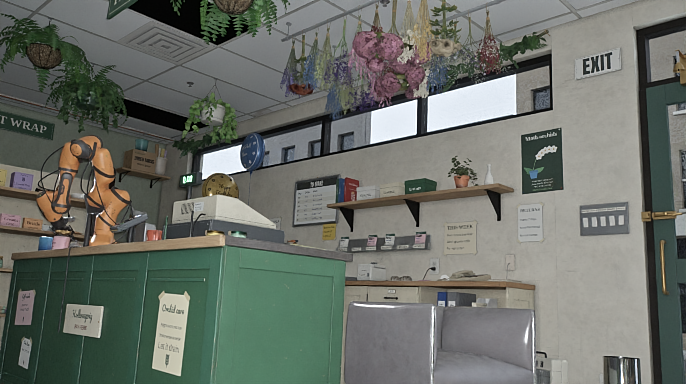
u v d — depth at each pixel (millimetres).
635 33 3869
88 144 3332
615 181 3751
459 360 2754
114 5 3350
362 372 2968
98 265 2768
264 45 4783
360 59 3790
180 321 2206
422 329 2636
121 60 5226
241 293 2139
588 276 3767
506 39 4476
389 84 4038
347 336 3130
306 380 2322
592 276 3749
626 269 3615
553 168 4054
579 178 3917
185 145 7357
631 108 3759
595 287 3725
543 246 4010
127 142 7566
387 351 2818
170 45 4803
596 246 3764
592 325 3698
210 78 5546
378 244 5032
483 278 4036
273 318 2234
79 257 2934
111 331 2578
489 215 4340
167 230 2742
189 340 2147
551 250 3966
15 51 4185
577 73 4037
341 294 2506
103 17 4437
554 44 4211
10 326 3464
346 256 2543
